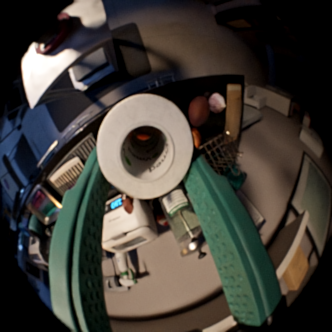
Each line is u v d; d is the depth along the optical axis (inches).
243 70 43.04
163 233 19.08
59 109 22.75
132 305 9.29
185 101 10.10
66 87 20.23
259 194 17.64
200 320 4.24
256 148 26.29
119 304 9.13
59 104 21.78
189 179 2.21
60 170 7.32
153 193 2.02
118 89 31.58
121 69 27.48
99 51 15.16
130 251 17.53
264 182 18.76
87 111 30.25
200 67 37.04
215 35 26.89
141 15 15.27
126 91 33.32
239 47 32.12
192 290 10.59
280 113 37.28
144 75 32.38
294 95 39.93
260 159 23.25
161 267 14.58
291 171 16.24
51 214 8.74
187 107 10.58
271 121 33.71
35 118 16.05
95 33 4.79
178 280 12.39
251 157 24.81
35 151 21.71
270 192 16.59
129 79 31.02
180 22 20.97
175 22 20.70
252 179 20.61
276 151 22.62
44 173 6.56
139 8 12.33
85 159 8.77
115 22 13.94
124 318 6.68
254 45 30.35
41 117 18.36
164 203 14.19
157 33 22.91
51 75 4.55
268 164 21.21
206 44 30.01
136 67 29.22
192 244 9.28
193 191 2.05
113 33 17.01
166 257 15.74
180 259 14.98
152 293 11.20
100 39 5.81
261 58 38.14
